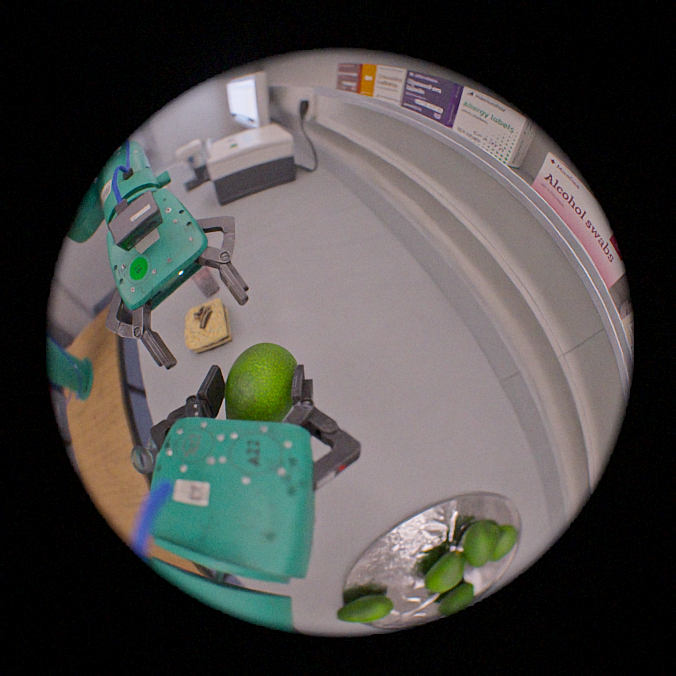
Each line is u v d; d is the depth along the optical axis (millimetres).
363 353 406
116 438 331
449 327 432
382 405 376
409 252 494
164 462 103
